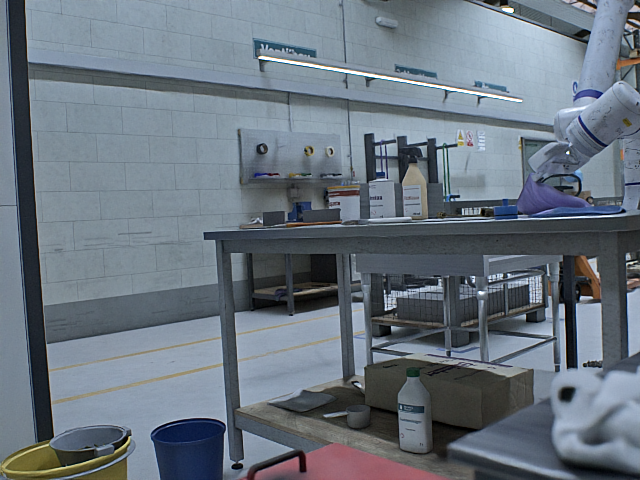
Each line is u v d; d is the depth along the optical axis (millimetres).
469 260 2836
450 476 1579
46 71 5073
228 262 2260
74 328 5211
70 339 5187
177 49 5900
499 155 9641
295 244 1945
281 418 2132
